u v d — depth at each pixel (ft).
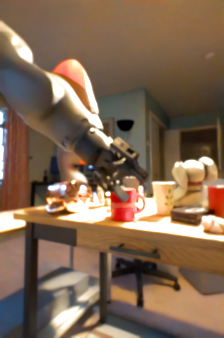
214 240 1.396
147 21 6.511
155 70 9.591
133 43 7.604
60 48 7.888
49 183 11.610
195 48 7.921
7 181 10.793
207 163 2.622
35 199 12.926
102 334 3.558
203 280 4.708
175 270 5.940
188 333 3.591
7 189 10.731
